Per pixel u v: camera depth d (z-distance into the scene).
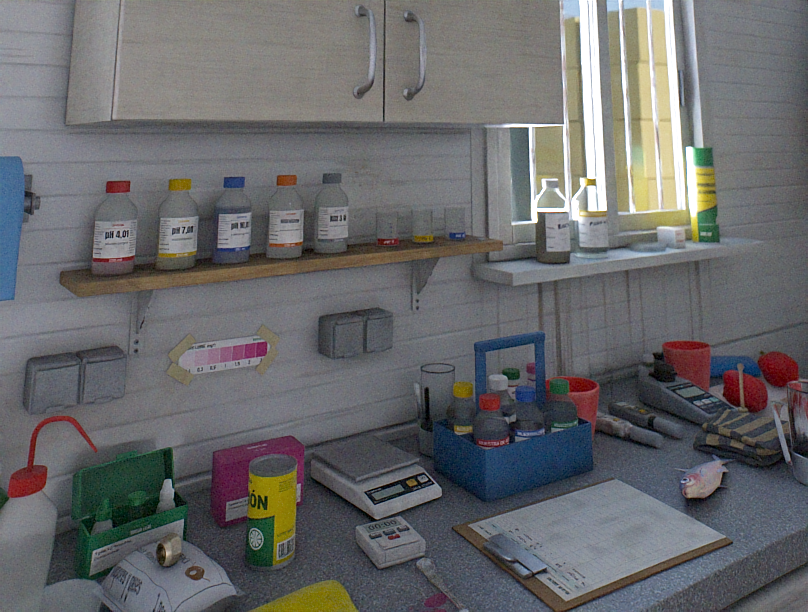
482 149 1.684
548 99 1.411
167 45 1.022
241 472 1.151
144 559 0.959
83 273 1.155
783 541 1.112
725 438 1.376
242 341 1.320
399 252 1.377
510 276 1.523
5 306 1.129
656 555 1.046
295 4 1.139
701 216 1.955
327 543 1.080
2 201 0.990
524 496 1.221
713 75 2.217
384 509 1.145
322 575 1.003
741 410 1.539
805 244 2.357
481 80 1.325
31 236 1.162
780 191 2.322
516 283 1.521
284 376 1.355
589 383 1.502
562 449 1.290
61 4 1.236
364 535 1.061
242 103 1.069
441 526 1.126
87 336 1.185
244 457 1.163
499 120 1.335
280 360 1.355
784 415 1.574
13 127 1.169
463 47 1.313
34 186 1.174
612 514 1.154
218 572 0.939
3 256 0.978
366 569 1.016
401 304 1.512
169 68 1.019
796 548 1.125
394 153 1.554
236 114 1.062
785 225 2.310
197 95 1.035
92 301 1.196
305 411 1.367
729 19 2.305
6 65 1.178
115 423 1.189
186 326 1.272
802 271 2.327
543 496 1.221
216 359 1.291
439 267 1.576
